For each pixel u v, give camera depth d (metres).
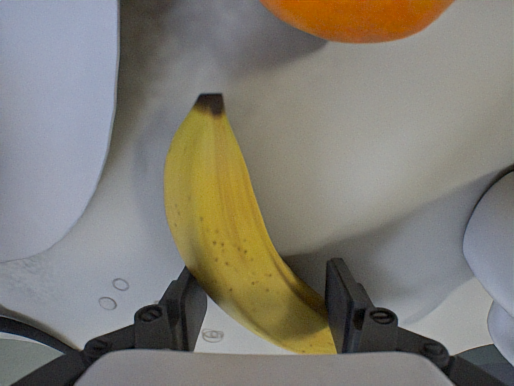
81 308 0.182
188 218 0.098
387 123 0.115
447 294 0.173
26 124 0.110
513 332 0.141
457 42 0.097
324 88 0.109
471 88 0.105
